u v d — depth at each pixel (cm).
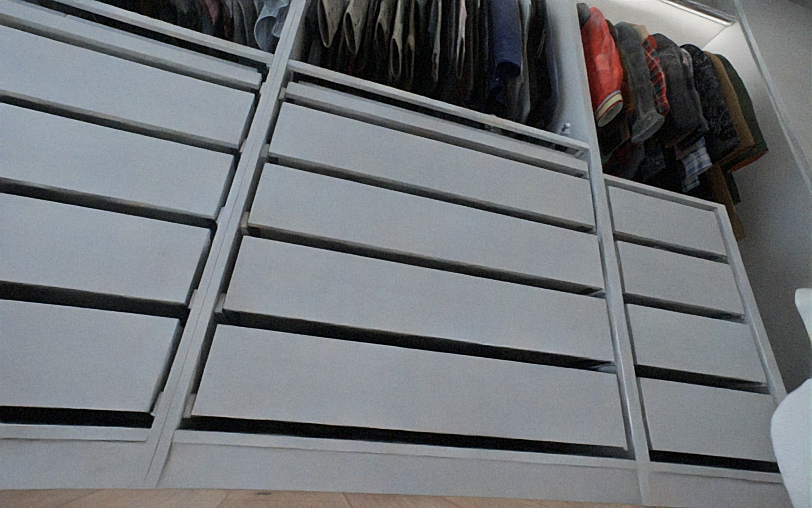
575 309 101.5
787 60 189.8
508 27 144.4
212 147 95.8
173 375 70.1
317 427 123.7
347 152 100.2
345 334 98.2
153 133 92.6
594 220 116.0
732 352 111.1
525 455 82.7
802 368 146.5
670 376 121.9
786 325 153.2
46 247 72.8
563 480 83.3
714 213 133.6
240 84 100.8
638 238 120.5
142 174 82.9
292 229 87.8
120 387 67.6
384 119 108.8
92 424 71.6
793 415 68.9
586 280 106.3
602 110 138.5
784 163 164.5
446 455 78.2
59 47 88.9
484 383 86.6
